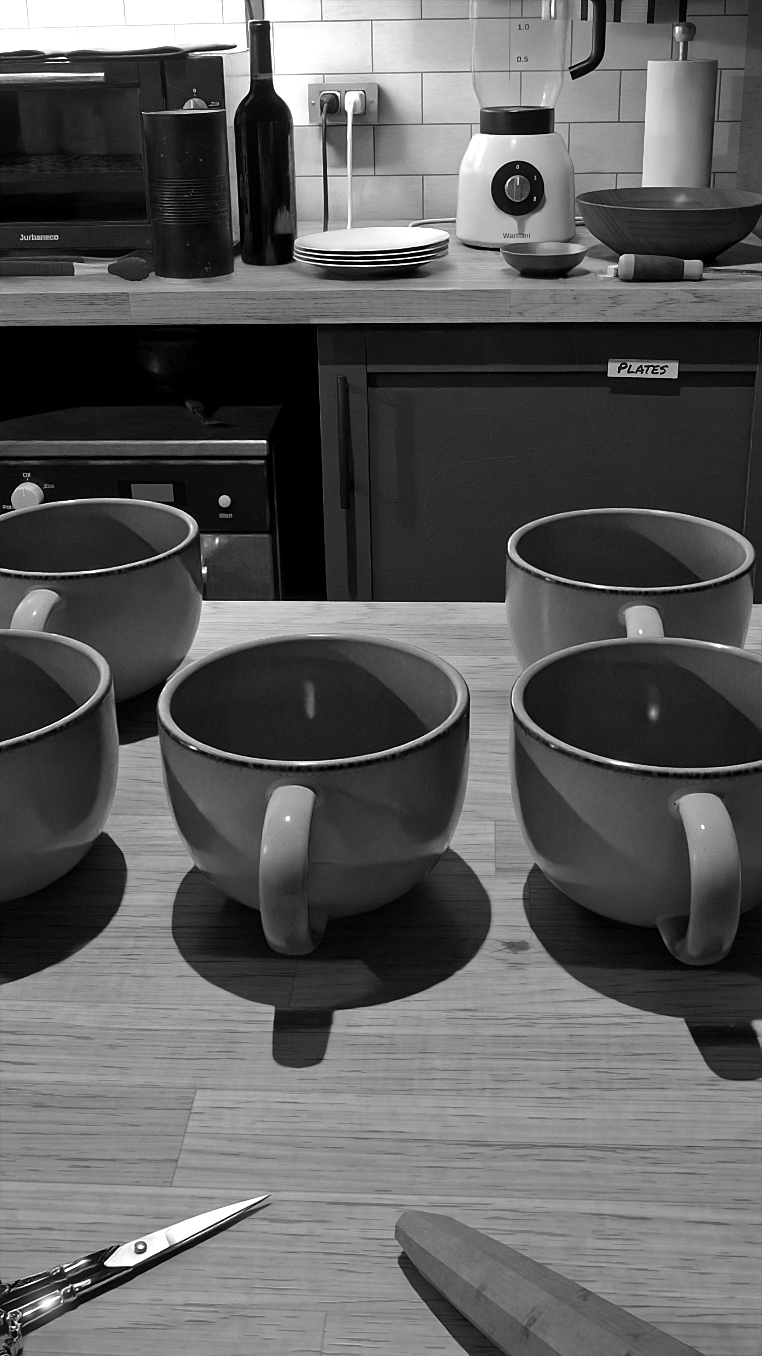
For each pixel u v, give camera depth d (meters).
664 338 1.772
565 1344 0.337
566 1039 0.474
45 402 2.098
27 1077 0.461
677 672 0.577
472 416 1.833
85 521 0.754
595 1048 0.469
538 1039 0.474
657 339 1.773
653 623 0.608
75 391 2.156
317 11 2.216
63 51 1.980
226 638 0.782
